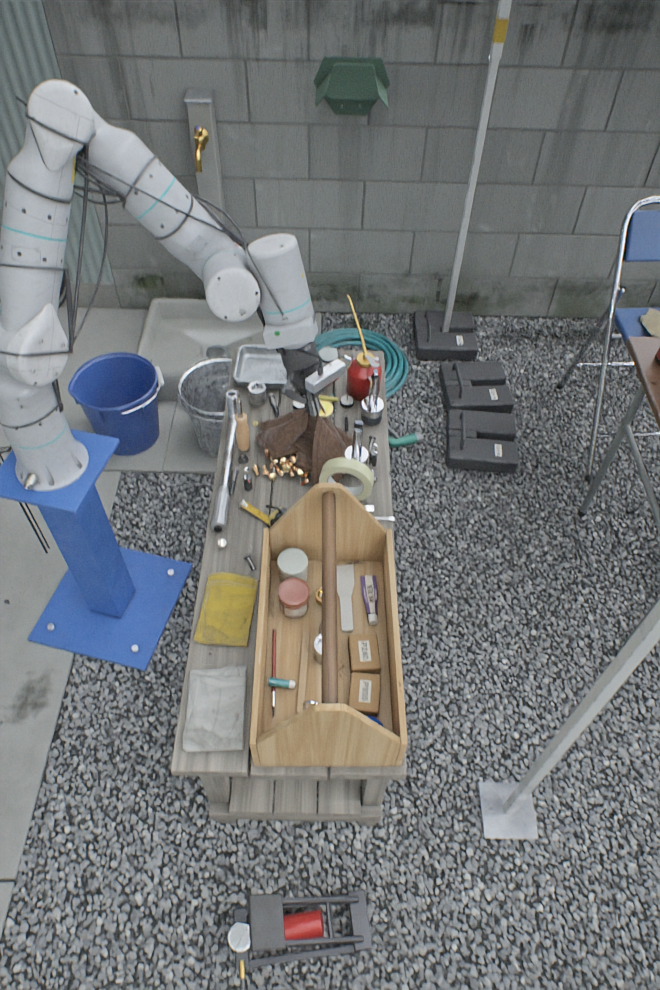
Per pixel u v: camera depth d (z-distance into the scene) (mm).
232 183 2529
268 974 1522
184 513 2298
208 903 1603
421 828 1715
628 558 2214
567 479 2421
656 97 2284
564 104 2305
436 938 1567
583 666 1988
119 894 1616
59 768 1789
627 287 2849
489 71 2061
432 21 2124
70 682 1932
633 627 2068
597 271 2793
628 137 2385
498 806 1739
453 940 1570
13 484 1554
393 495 2363
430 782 1777
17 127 2388
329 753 1138
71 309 1286
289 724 1040
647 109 2313
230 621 1350
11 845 1669
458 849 1685
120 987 1506
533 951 1557
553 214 2606
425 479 2410
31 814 1716
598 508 2344
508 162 2457
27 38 2179
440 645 2019
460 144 2410
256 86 2274
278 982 1513
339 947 1541
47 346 1260
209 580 1412
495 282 2839
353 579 1407
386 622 1348
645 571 2187
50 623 2022
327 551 1179
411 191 2544
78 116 1109
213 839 1692
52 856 1662
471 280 2833
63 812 1720
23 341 1219
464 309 2944
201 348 2738
